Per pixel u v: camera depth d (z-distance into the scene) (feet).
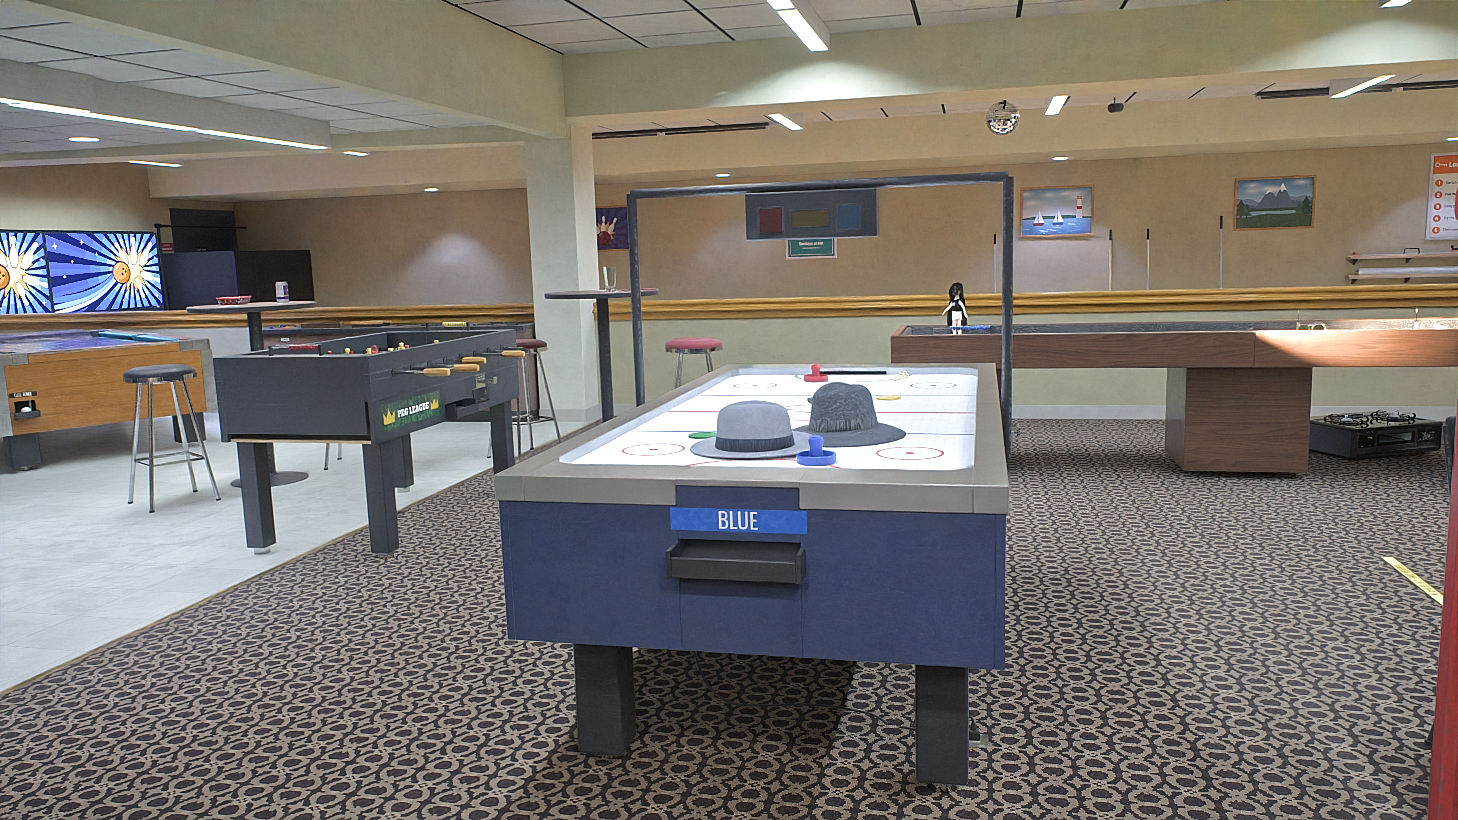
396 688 10.378
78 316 30.974
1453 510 1.456
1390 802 7.733
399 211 48.357
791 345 26.117
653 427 10.227
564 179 25.860
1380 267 39.272
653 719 9.503
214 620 12.550
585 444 8.924
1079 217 41.458
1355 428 19.061
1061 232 41.700
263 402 14.667
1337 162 39.083
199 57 16.360
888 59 22.387
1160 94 33.878
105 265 42.268
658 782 8.368
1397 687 9.672
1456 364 16.816
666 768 8.592
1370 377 23.170
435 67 18.499
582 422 26.582
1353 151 38.905
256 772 8.747
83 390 22.597
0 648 11.840
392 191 46.379
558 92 23.868
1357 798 7.802
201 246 48.782
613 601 7.697
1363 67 20.667
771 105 23.387
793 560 7.344
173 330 30.317
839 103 23.417
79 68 16.950
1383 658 10.337
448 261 48.157
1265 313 23.474
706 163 39.434
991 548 6.986
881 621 7.241
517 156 41.151
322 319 29.064
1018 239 42.155
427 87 18.236
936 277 43.134
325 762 8.884
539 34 21.726
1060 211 41.590
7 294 38.022
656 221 45.562
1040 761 8.509
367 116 23.570
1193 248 40.686
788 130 38.536
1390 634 10.945
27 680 10.873
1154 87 22.498
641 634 7.684
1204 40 20.918
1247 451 18.023
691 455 8.755
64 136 25.344
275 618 12.551
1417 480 17.614
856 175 43.272
